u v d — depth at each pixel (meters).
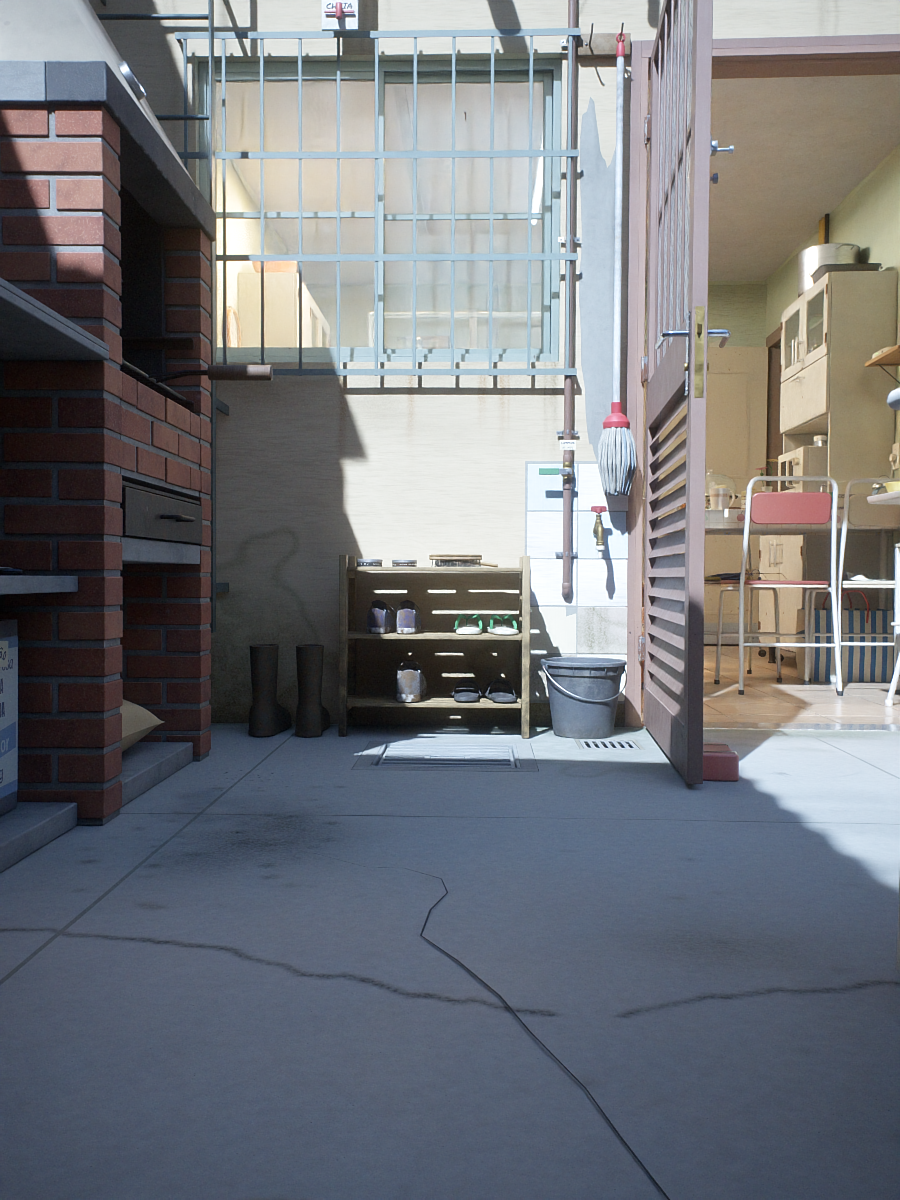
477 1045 1.100
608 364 3.393
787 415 5.905
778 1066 1.058
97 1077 1.028
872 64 3.428
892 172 5.335
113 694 2.083
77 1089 1.005
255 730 3.157
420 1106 0.973
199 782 2.475
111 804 2.078
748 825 2.077
